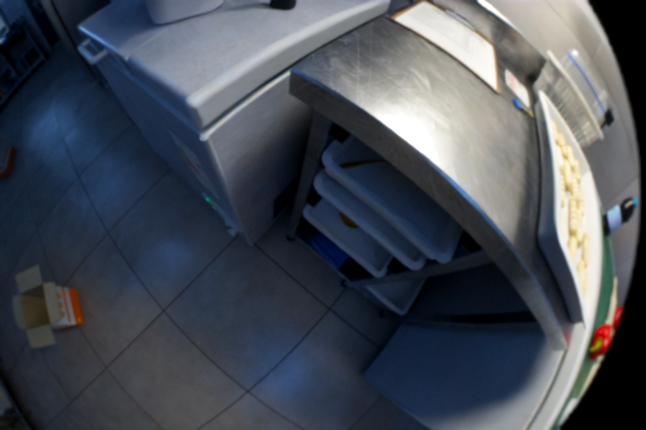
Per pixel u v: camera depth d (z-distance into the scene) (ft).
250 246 3.369
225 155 1.223
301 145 2.101
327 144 1.231
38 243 3.329
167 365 2.637
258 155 1.541
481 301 1.511
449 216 1.195
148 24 1.153
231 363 2.691
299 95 0.805
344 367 2.615
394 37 0.859
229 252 3.338
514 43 0.834
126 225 3.509
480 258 0.778
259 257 3.304
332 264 2.710
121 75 1.384
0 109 5.698
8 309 2.603
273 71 1.029
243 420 2.295
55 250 3.291
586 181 0.452
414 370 1.678
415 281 2.525
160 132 1.837
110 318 2.877
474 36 1.024
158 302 3.029
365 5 1.218
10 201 3.746
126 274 3.183
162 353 2.712
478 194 0.532
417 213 1.214
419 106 0.665
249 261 3.283
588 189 0.418
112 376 2.454
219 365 2.675
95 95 4.957
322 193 1.462
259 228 2.929
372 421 2.158
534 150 0.614
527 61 0.821
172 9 1.014
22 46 5.526
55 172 4.011
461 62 0.813
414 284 2.493
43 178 3.966
